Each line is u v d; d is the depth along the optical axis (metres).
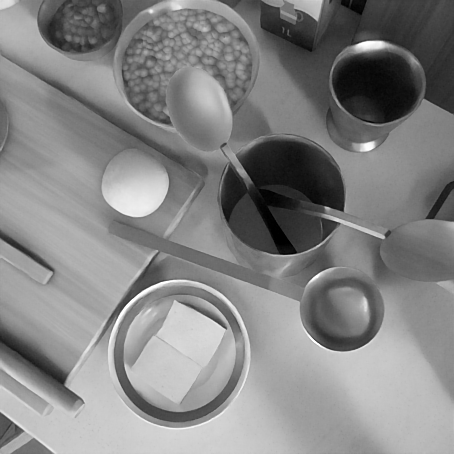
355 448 0.492
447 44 0.495
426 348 0.511
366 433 0.495
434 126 0.567
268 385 0.509
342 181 0.413
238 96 0.517
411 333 0.515
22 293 0.522
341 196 0.432
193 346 0.503
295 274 0.516
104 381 0.517
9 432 1.367
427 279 0.297
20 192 0.549
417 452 0.489
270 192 0.517
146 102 0.519
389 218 0.545
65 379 0.500
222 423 0.503
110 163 0.510
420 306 0.521
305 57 0.595
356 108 0.559
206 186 0.562
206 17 0.540
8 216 0.543
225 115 0.395
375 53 0.504
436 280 0.293
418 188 0.551
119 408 0.510
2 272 0.529
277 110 0.580
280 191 0.553
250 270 0.499
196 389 0.505
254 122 0.578
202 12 0.542
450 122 0.568
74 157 0.556
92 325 0.511
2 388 0.520
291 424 0.500
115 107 0.590
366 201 0.550
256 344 0.519
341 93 0.543
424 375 0.505
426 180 0.553
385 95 0.542
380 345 0.514
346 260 0.536
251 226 0.545
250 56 0.527
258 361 0.515
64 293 0.520
